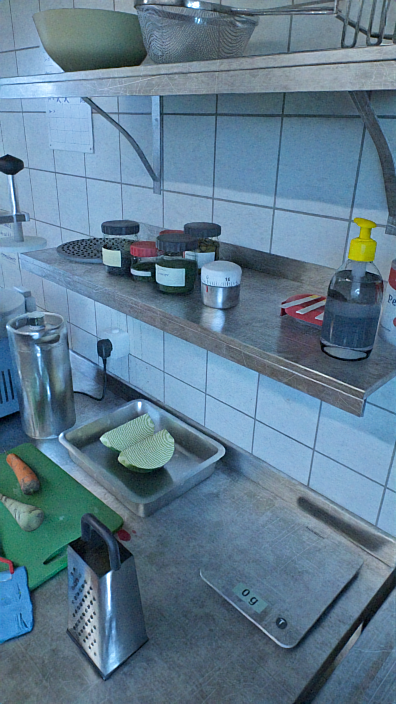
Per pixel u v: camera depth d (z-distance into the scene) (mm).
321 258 827
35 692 684
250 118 846
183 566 883
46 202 1419
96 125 1152
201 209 991
